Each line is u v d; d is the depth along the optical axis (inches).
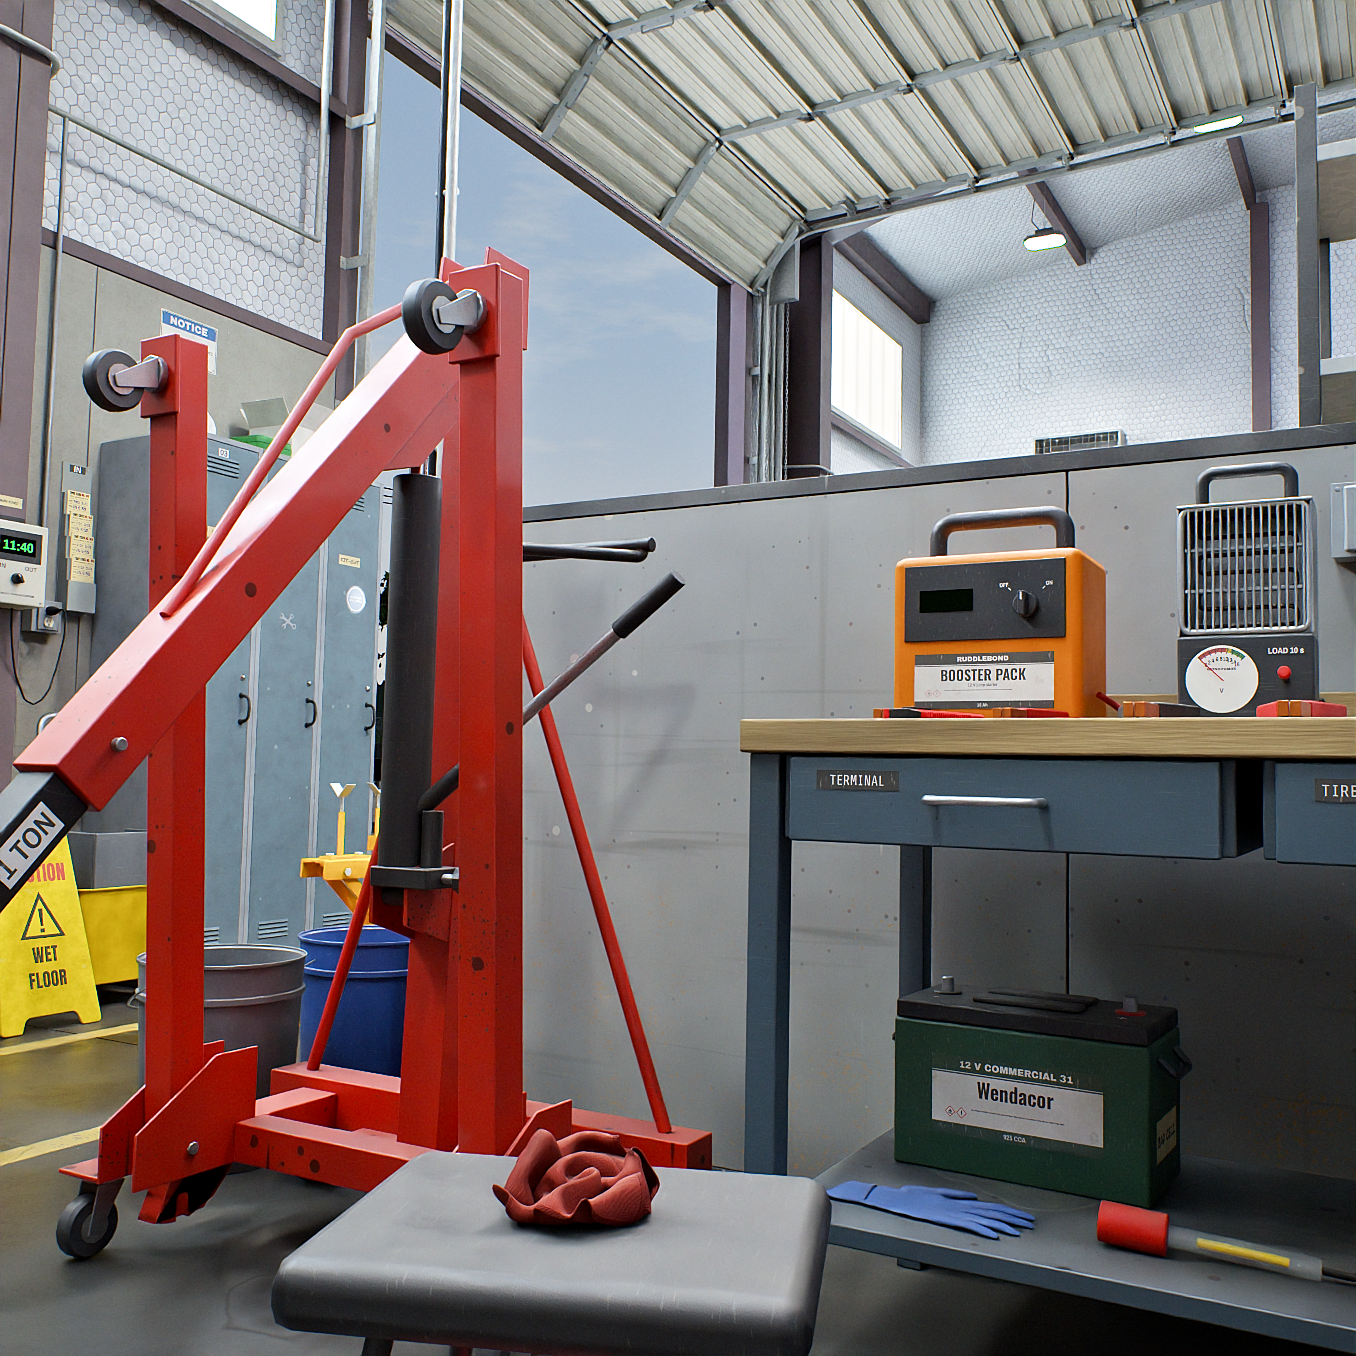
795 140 300.85
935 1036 66.94
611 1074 93.23
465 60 241.70
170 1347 64.24
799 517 88.99
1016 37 262.35
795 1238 35.98
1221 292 433.89
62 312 171.85
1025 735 54.37
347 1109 86.13
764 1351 31.26
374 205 216.51
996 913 80.45
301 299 213.81
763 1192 39.80
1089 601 67.90
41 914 141.54
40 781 56.33
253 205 199.32
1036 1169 63.72
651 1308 31.94
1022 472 81.51
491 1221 36.79
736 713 90.31
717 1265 33.84
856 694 86.02
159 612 63.76
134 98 186.32
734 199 318.21
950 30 259.57
